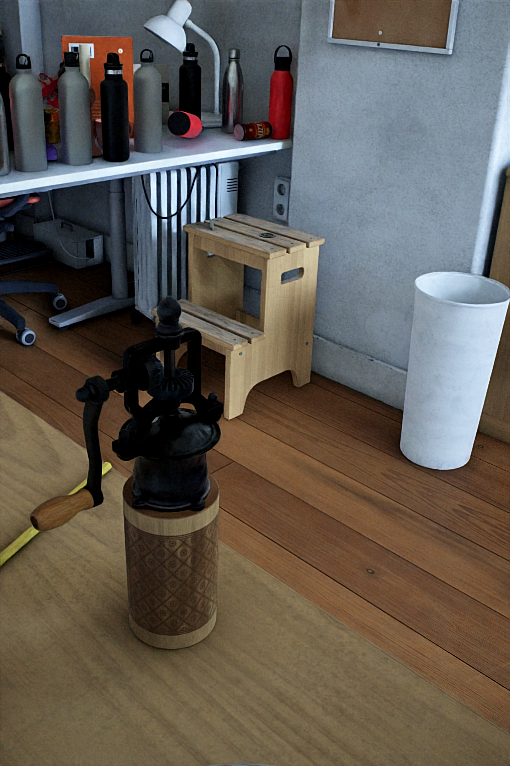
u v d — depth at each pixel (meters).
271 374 2.388
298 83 2.316
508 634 1.567
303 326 2.421
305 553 1.776
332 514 1.914
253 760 0.398
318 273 2.496
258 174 2.764
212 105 2.818
